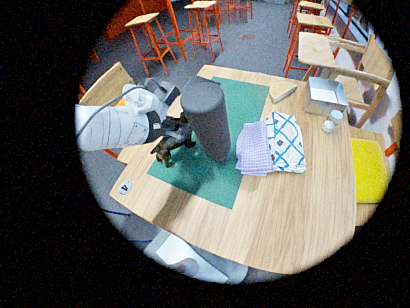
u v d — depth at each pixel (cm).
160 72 204.4
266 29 294.3
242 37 269.2
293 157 38.9
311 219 32.9
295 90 62.0
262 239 30.9
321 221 32.4
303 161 38.7
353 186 36.9
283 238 30.8
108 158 121.5
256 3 453.8
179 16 387.3
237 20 335.9
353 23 163.9
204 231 32.2
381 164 59.8
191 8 163.4
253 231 32.0
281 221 33.1
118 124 20.2
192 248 61.1
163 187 38.7
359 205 56.7
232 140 47.3
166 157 38.5
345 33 154.8
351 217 32.0
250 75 69.4
